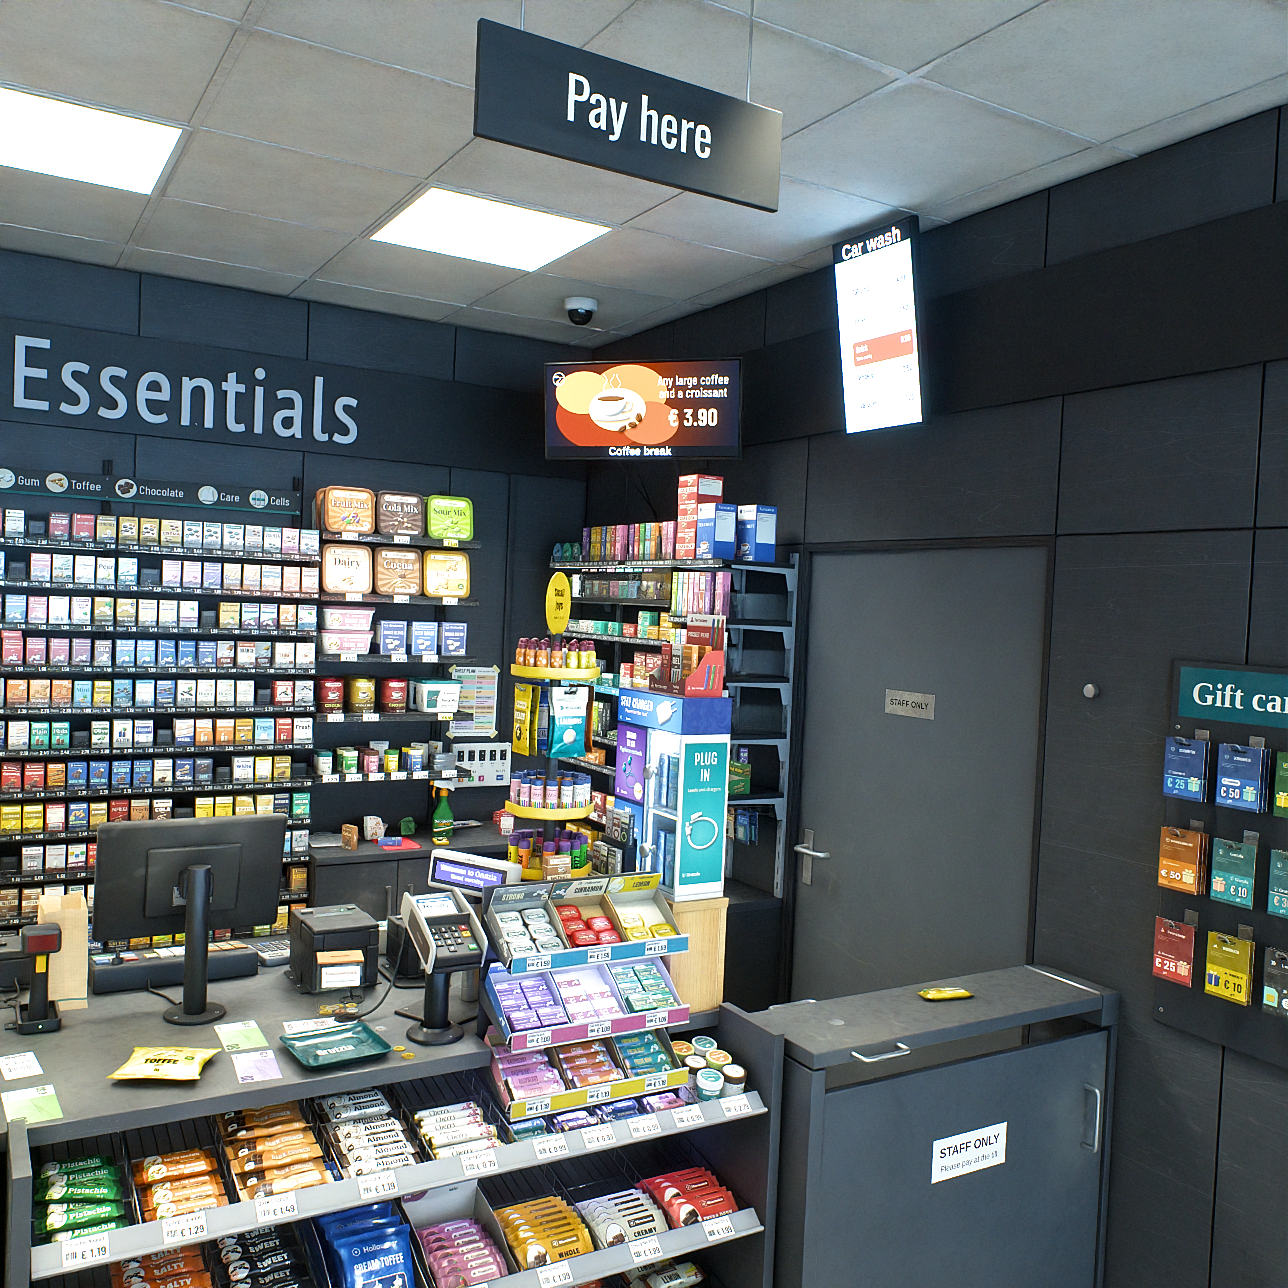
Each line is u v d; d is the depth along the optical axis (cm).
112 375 410.9
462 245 366.4
